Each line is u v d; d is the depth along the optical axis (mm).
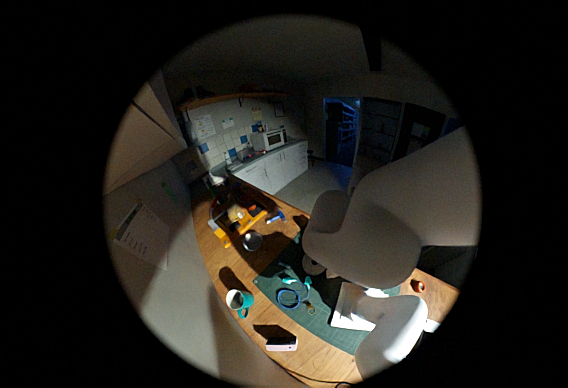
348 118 3562
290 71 1165
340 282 326
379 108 1260
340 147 3823
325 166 2981
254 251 478
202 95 653
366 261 51
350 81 1200
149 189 243
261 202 677
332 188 2192
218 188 1005
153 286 78
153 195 266
